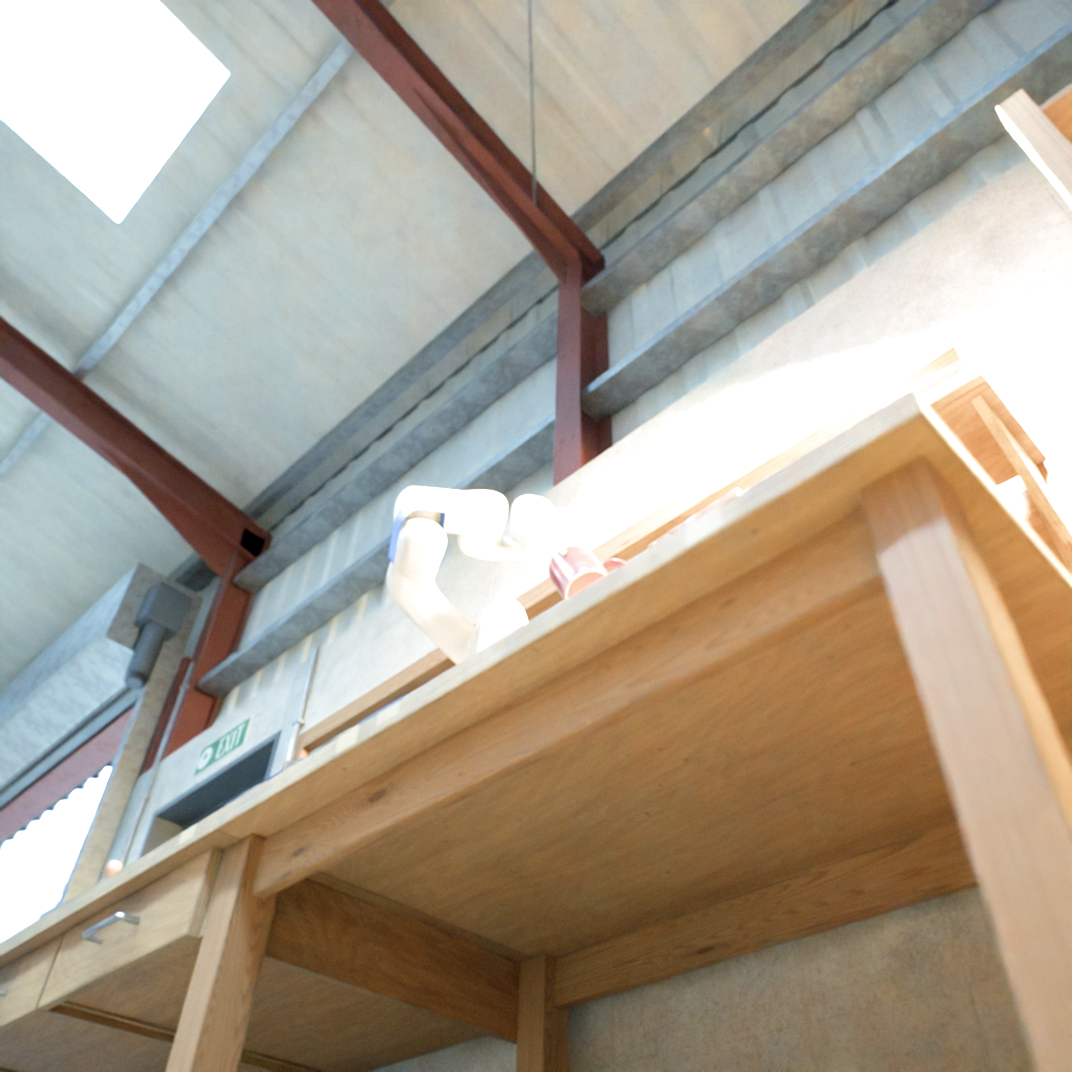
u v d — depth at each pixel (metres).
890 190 2.723
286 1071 1.932
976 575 0.791
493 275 4.425
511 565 2.918
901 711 1.190
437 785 1.211
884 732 1.225
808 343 2.424
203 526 5.194
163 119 4.224
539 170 4.101
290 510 5.517
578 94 3.882
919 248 2.304
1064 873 0.604
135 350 4.996
